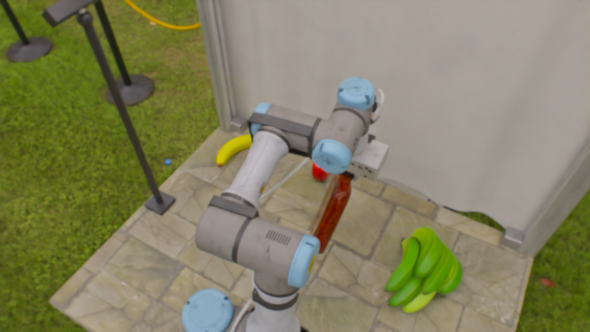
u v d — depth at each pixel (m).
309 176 1.245
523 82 0.843
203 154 1.304
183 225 1.142
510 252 1.081
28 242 2.037
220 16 1.108
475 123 0.954
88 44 3.101
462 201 1.135
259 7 1.046
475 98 0.913
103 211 2.166
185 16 3.326
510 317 0.976
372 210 1.167
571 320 1.798
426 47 0.905
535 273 1.937
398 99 1.024
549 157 0.923
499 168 1.029
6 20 3.338
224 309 0.766
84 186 2.266
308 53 1.085
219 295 0.783
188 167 1.272
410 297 0.956
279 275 0.600
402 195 1.199
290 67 1.147
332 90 1.120
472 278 1.037
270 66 1.158
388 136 1.118
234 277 1.045
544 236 1.003
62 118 2.589
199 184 1.230
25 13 3.369
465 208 1.153
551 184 0.950
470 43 0.850
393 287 0.927
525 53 0.801
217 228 0.620
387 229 1.128
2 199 2.227
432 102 0.989
